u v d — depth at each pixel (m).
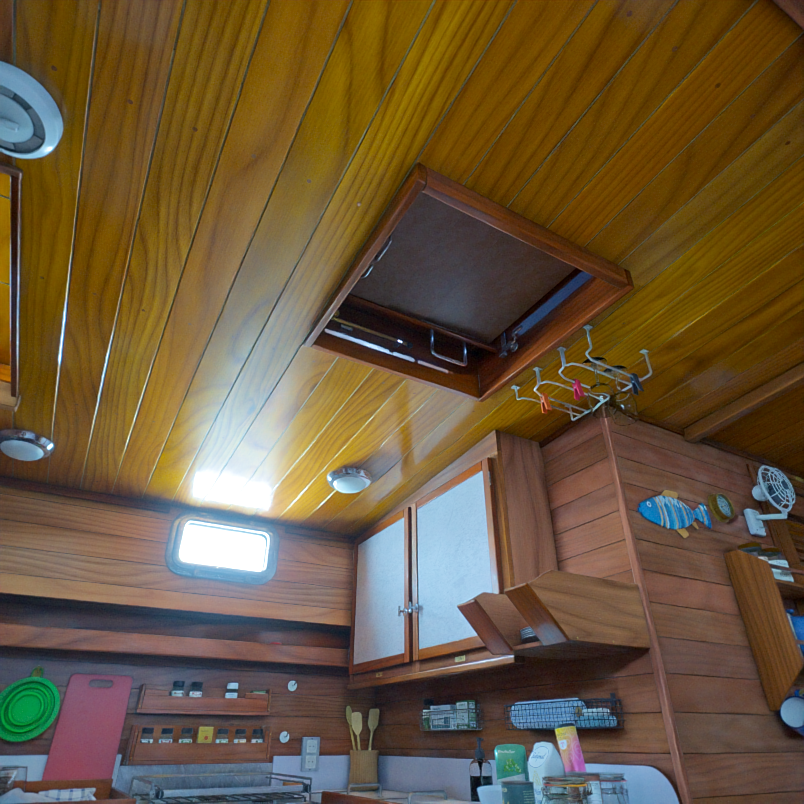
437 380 1.722
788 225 1.280
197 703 2.200
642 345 1.616
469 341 1.717
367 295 1.548
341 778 2.383
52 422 1.832
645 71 0.990
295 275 1.350
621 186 1.180
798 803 1.463
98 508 2.247
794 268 1.389
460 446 2.058
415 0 0.888
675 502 1.776
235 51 0.939
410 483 2.293
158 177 1.125
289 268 1.332
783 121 1.075
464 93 1.010
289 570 2.524
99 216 1.194
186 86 0.983
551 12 0.908
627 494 1.691
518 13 0.908
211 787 2.151
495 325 1.688
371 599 2.417
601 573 1.665
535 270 1.491
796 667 1.540
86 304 1.404
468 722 1.938
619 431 1.821
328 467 2.154
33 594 2.014
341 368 1.653
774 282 1.427
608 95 1.022
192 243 1.263
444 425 1.935
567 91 1.014
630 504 1.677
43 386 1.673
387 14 0.903
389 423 1.911
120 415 1.814
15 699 1.948
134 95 0.992
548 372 1.706
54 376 1.635
